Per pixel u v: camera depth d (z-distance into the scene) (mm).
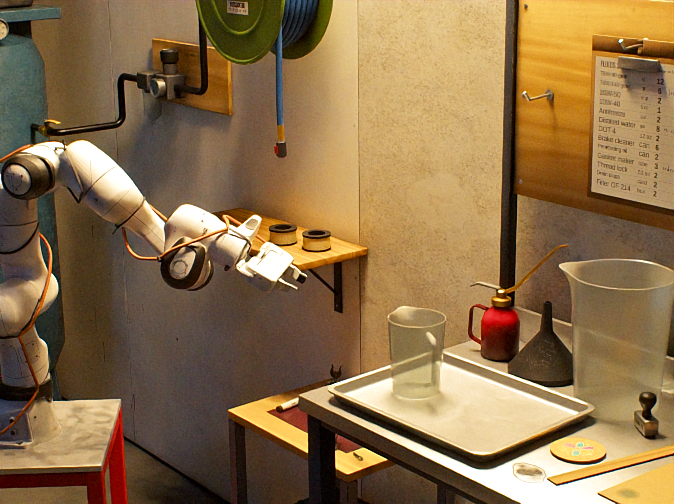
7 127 3799
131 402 4318
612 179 2422
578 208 2519
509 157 2630
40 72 3908
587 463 2134
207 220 2732
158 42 3727
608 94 2389
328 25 3107
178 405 4061
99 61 4056
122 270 4193
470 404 2380
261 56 3007
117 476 3232
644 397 2231
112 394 4422
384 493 3278
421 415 2334
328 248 3126
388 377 2507
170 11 3666
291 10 2987
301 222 3347
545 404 2376
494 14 2665
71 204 4402
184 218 2728
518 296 2762
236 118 3499
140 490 4034
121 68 3952
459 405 2376
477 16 2705
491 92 2713
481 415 2330
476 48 2724
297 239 3229
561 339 2624
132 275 4145
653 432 2232
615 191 2422
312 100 3213
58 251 4142
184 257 2711
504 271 2703
